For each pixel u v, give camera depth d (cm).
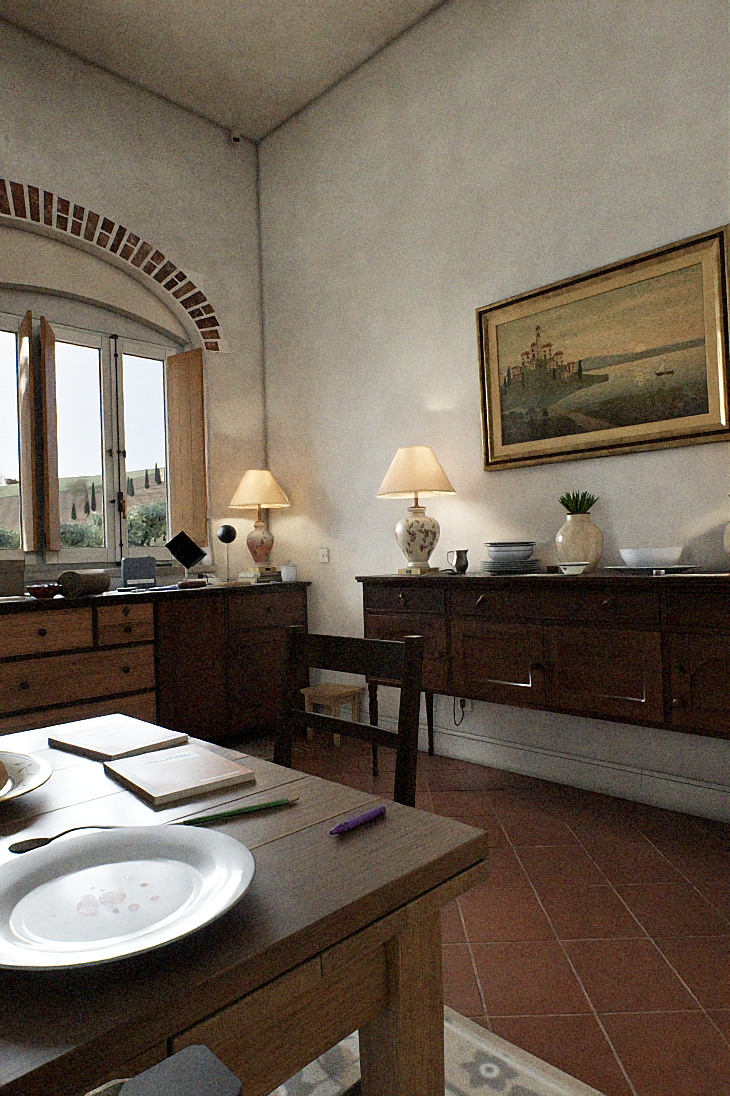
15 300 380.0
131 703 338.6
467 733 352.8
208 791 94.9
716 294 260.2
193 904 62.4
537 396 317.7
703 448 269.5
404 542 335.4
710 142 266.2
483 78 340.5
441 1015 77.9
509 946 187.0
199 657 366.9
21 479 376.5
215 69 400.6
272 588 399.5
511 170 329.8
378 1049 76.0
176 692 356.7
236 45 382.4
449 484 334.4
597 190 299.1
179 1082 21.6
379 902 65.9
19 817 87.5
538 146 319.3
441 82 359.1
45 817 87.2
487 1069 141.8
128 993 51.2
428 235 366.7
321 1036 68.0
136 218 408.7
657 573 243.1
